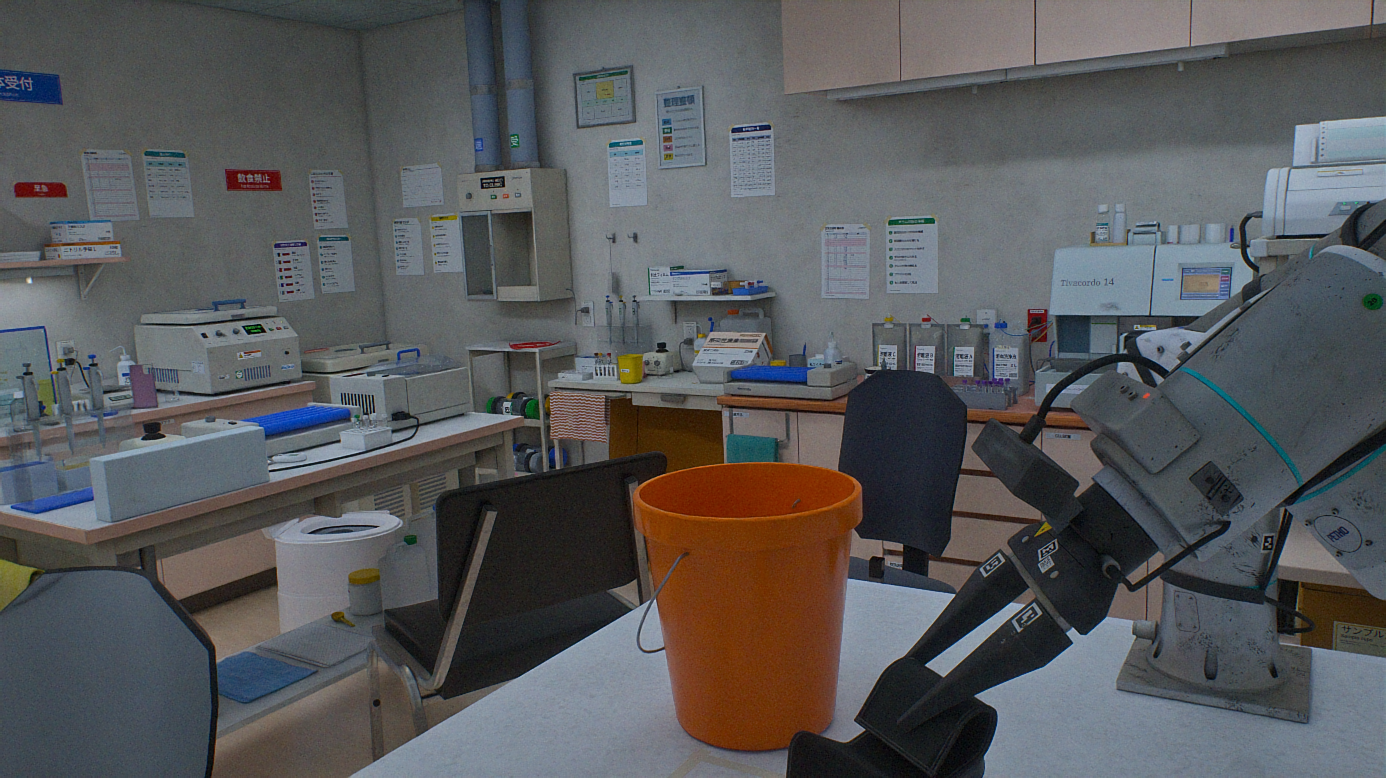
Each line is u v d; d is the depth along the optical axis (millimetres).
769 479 1307
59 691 1422
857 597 1596
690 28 4398
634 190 4673
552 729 1217
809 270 4273
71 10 4235
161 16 4552
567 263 4899
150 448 2377
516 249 4967
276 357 4364
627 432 4802
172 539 2523
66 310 4268
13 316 4100
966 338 3675
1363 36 3109
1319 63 3235
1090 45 3171
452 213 5289
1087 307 3235
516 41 4672
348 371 4707
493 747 1180
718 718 1139
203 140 4742
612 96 4653
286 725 3141
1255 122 3350
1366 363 583
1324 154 2051
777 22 4182
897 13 3473
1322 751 1091
